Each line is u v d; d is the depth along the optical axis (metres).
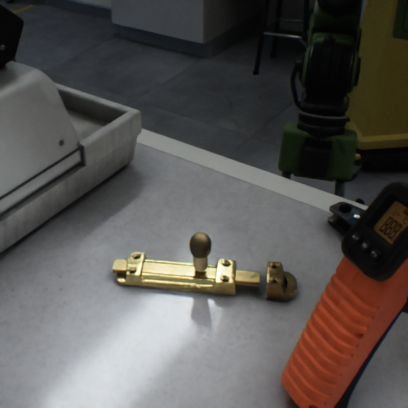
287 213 0.611
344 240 0.392
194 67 3.167
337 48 0.840
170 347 0.481
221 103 2.816
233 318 0.501
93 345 0.488
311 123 0.862
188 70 3.142
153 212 0.627
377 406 0.426
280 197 0.633
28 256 0.584
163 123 2.699
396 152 2.218
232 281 0.517
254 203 0.628
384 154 2.206
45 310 0.524
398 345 0.467
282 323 0.493
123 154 0.674
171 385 0.452
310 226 0.591
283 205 0.622
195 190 0.654
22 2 4.274
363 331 0.386
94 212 0.634
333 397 0.409
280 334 0.484
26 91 0.538
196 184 0.663
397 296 0.382
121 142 0.661
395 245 0.366
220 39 3.258
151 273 0.539
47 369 0.472
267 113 2.707
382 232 0.382
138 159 0.714
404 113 2.157
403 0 0.836
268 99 2.816
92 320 0.510
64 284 0.549
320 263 0.548
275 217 0.607
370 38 2.151
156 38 3.420
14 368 0.475
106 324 0.506
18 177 0.561
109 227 0.612
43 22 3.901
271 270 0.521
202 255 0.515
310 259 0.553
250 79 3.003
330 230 0.584
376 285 0.375
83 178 0.632
